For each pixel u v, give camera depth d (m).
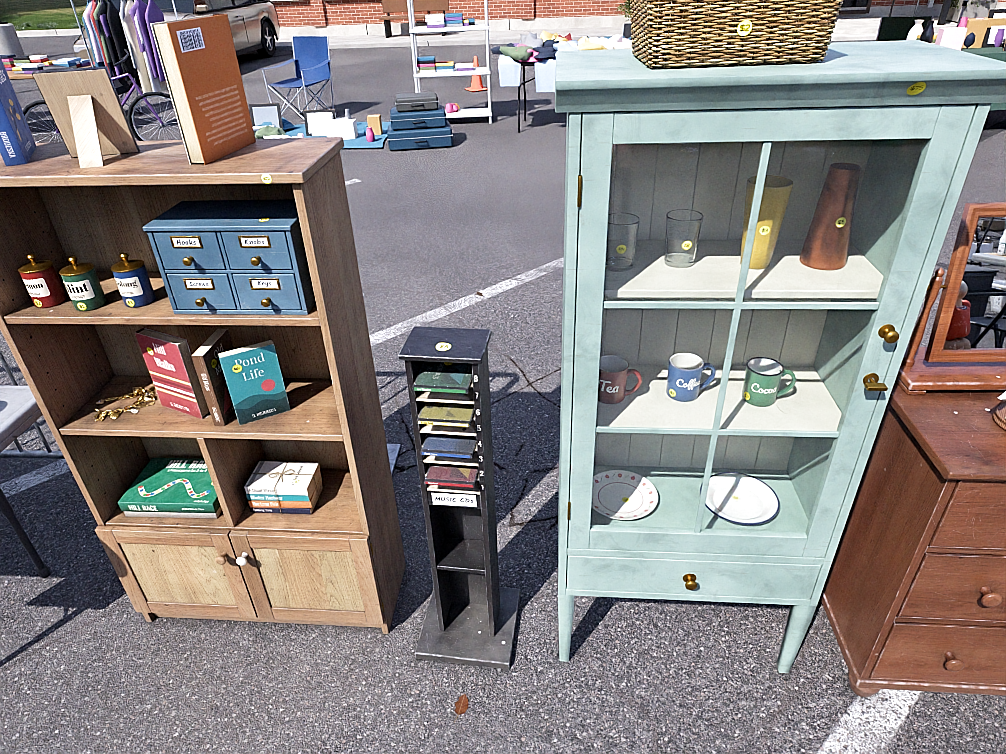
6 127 1.341
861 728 1.728
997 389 1.510
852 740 1.703
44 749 1.762
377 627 2.038
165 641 2.030
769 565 1.630
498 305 3.878
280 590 1.929
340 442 1.962
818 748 1.690
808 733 1.722
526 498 2.501
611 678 1.873
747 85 1.030
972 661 1.637
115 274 1.481
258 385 1.639
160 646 2.016
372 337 3.608
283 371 1.839
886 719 1.746
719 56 1.092
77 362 1.747
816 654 1.912
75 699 1.879
